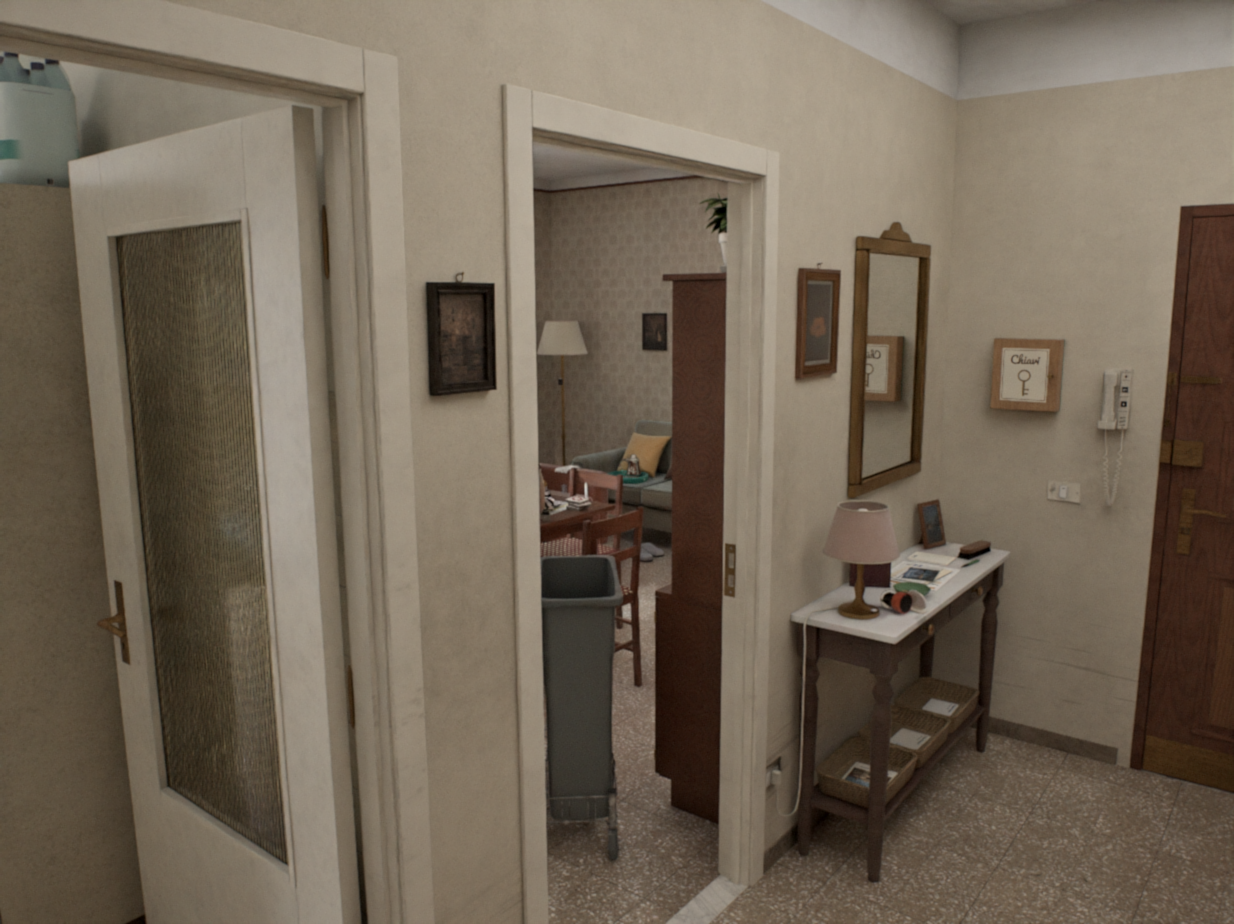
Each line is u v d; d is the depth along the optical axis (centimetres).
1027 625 369.6
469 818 184.5
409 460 162.3
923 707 360.6
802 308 270.1
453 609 175.7
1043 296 349.7
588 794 298.3
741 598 269.6
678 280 293.6
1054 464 355.3
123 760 239.2
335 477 186.3
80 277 209.1
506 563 185.8
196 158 171.5
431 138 160.6
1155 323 327.6
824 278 279.6
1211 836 305.7
